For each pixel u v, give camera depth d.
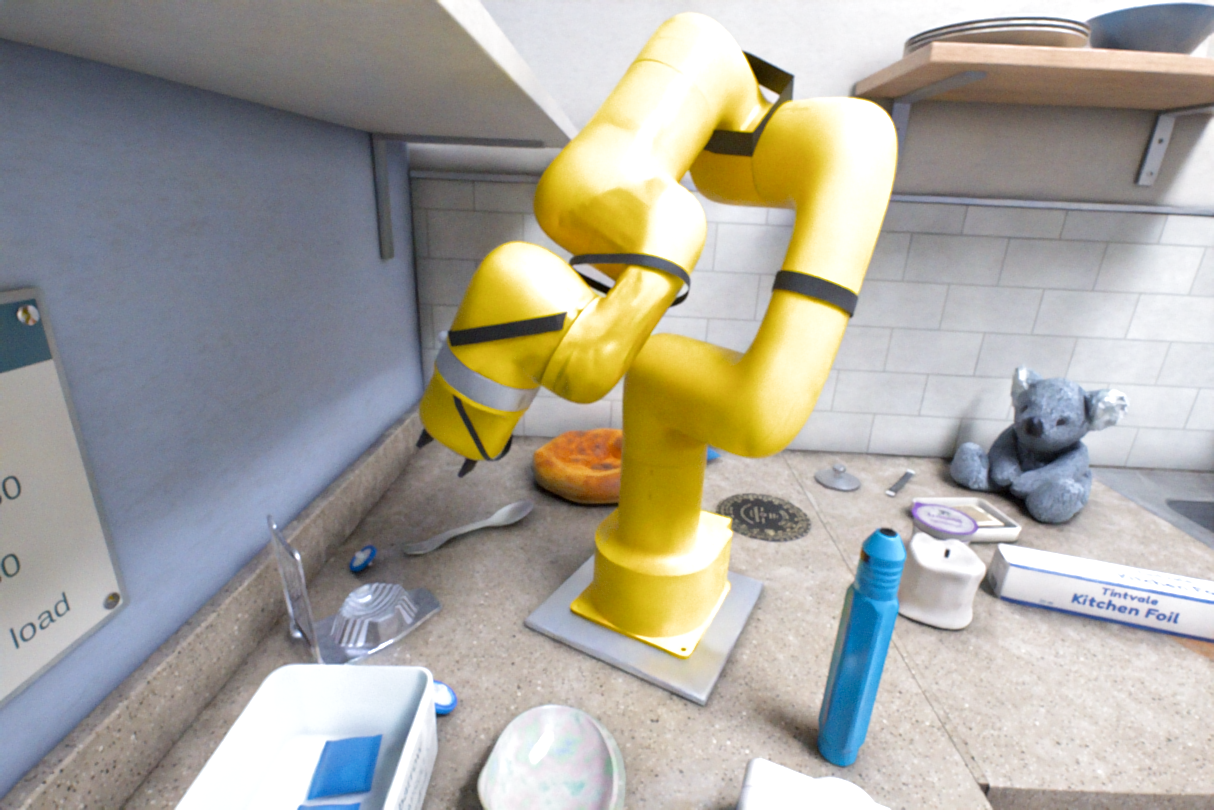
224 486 0.500
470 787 0.411
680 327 0.944
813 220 0.391
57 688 0.357
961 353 0.945
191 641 0.442
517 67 0.366
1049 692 0.517
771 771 0.332
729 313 0.935
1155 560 0.729
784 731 0.467
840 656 0.414
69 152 0.347
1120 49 0.693
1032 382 0.853
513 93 0.401
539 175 0.880
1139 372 0.948
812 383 0.416
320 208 0.632
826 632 0.578
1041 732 0.476
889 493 0.862
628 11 0.806
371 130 0.706
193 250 0.450
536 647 0.542
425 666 0.514
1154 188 0.862
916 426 0.990
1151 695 0.519
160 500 0.430
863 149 0.387
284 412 0.584
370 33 0.263
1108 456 0.998
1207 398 0.959
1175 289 0.902
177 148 0.429
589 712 0.476
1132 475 0.967
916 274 0.906
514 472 0.883
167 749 0.424
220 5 0.232
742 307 0.931
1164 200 0.867
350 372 0.723
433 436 0.434
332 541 0.657
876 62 0.818
